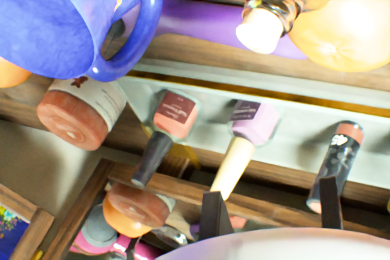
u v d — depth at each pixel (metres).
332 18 0.277
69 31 0.292
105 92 0.526
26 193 0.699
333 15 0.276
